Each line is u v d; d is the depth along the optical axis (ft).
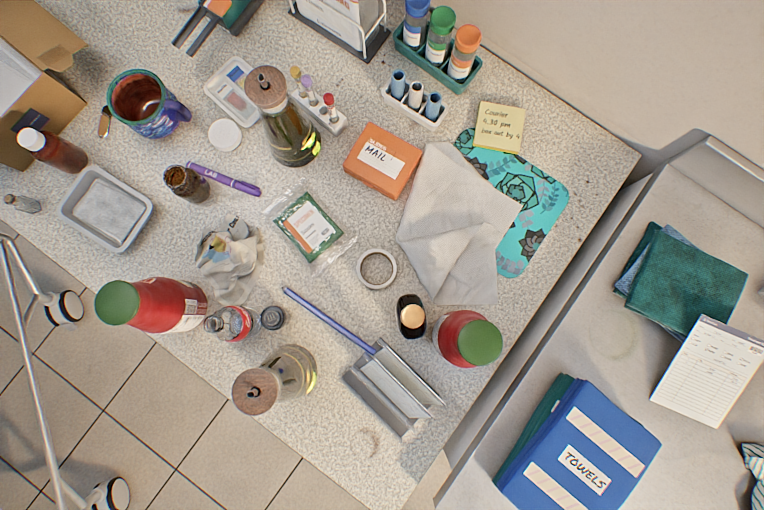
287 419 2.609
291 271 2.714
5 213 2.759
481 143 2.769
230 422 5.325
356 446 2.590
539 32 2.499
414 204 2.717
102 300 2.013
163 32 2.904
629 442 2.215
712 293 2.428
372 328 2.672
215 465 5.265
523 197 2.761
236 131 2.763
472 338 1.991
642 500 2.428
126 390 5.371
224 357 2.652
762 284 2.570
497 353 1.987
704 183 2.598
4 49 2.570
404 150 2.682
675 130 2.478
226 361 2.649
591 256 2.813
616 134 2.819
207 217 2.754
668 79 2.222
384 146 2.685
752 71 1.918
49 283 5.528
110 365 5.406
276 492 5.230
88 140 2.816
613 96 2.557
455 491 2.435
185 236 2.740
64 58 2.522
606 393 2.497
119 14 2.920
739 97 2.061
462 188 2.754
